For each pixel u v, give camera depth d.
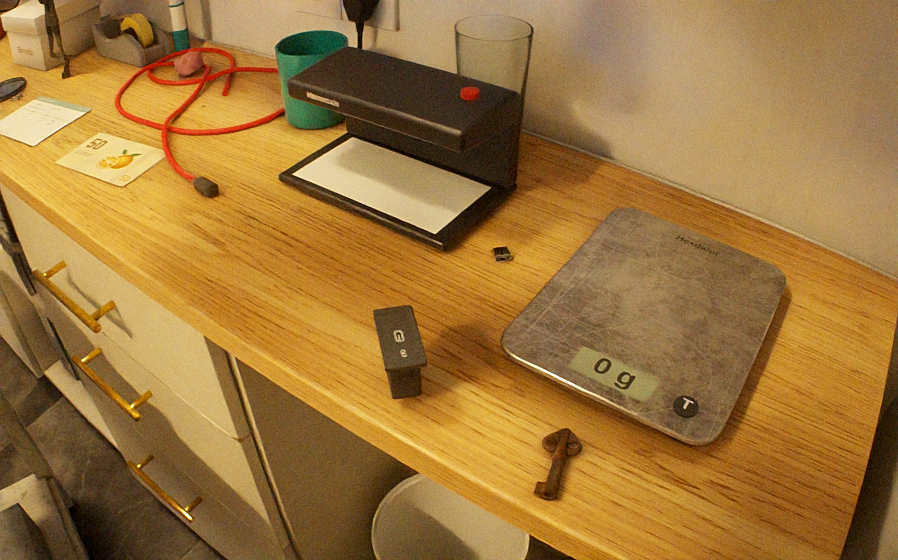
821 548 0.372
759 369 0.492
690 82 0.622
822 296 0.555
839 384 0.477
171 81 0.874
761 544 0.379
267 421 0.732
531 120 0.760
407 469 1.105
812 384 0.478
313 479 0.863
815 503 0.398
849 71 0.515
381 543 0.978
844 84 0.525
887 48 0.480
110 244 0.608
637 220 0.604
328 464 0.881
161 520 1.350
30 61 0.979
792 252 0.602
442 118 0.559
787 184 0.615
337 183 0.656
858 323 0.528
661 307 0.519
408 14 0.774
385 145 0.712
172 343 0.680
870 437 0.436
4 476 1.392
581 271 0.551
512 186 0.655
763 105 0.588
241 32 0.962
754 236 0.620
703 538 0.387
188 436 0.841
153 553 1.286
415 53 0.802
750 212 0.658
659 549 0.383
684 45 0.604
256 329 0.525
